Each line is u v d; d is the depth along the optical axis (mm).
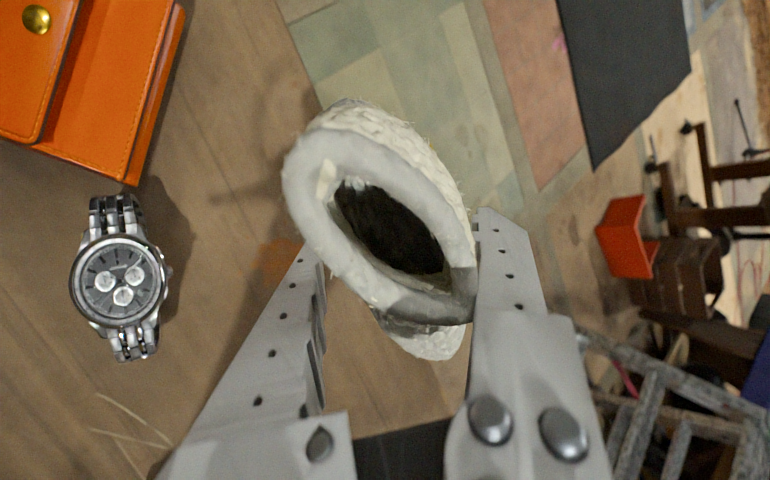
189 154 240
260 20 259
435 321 80
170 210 236
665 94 2131
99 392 221
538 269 1620
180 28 220
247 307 262
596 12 1757
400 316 77
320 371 84
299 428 52
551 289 1674
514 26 1487
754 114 2862
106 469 225
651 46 2029
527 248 94
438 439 54
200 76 241
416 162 70
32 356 206
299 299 85
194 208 243
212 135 246
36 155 203
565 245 1714
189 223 241
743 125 2615
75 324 214
